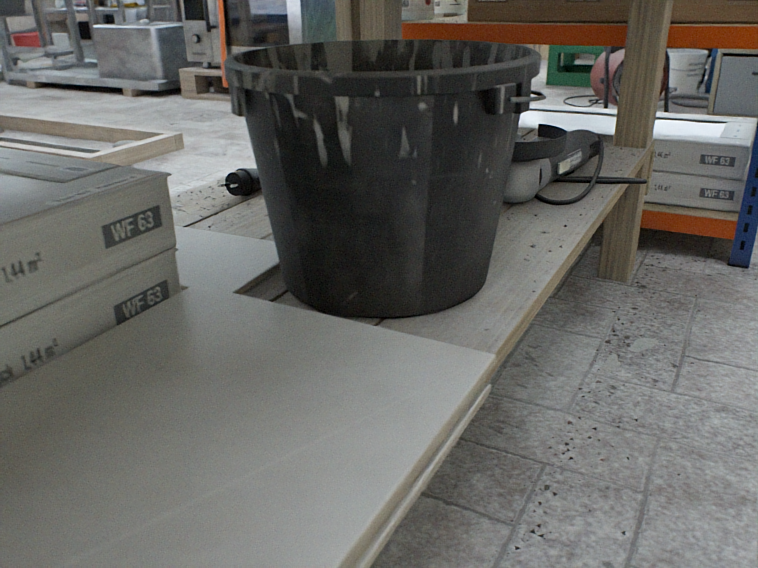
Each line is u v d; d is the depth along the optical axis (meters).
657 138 1.475
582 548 0.755
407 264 0.635
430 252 0.636
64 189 0.582
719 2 1.313
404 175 0.588
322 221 0.624
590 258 1.510
